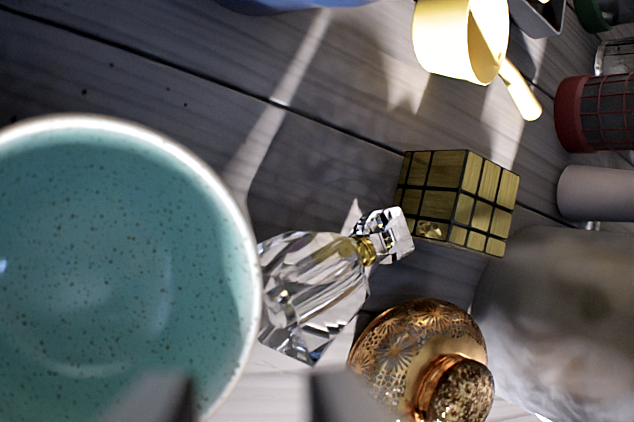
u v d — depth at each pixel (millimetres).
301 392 269
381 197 290
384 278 297
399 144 295
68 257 180
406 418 249
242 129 236
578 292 272
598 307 255
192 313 191
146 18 204
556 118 390
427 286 319
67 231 178
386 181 291
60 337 175
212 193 161
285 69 247
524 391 300
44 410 148
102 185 176
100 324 186
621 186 342
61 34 184
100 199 180
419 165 278
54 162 154
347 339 284
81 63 190
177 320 192
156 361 184
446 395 238
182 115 218
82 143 149
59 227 175
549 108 388
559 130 393
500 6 277
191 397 51
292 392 266
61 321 177
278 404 261
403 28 289
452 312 276
